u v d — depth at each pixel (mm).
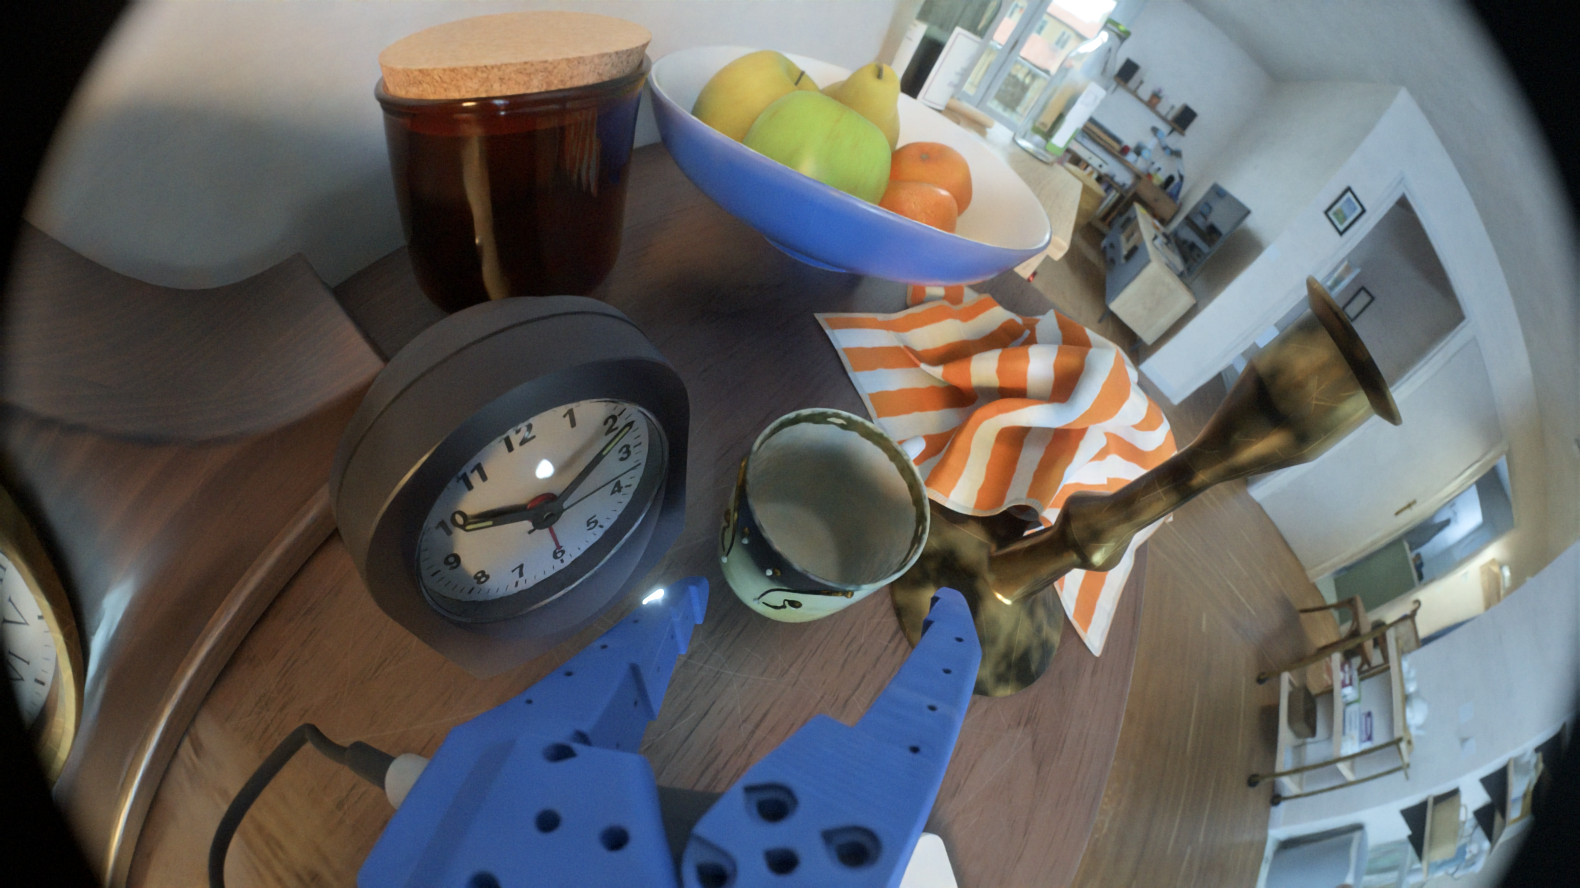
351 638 106
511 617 110
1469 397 887
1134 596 232
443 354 65
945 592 106
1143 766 1114
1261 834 1087
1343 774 849
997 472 213
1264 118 1982
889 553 146
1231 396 94
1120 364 203
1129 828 988
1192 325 2102
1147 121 2952
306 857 62
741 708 144
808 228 181
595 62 103
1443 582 1349
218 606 70
